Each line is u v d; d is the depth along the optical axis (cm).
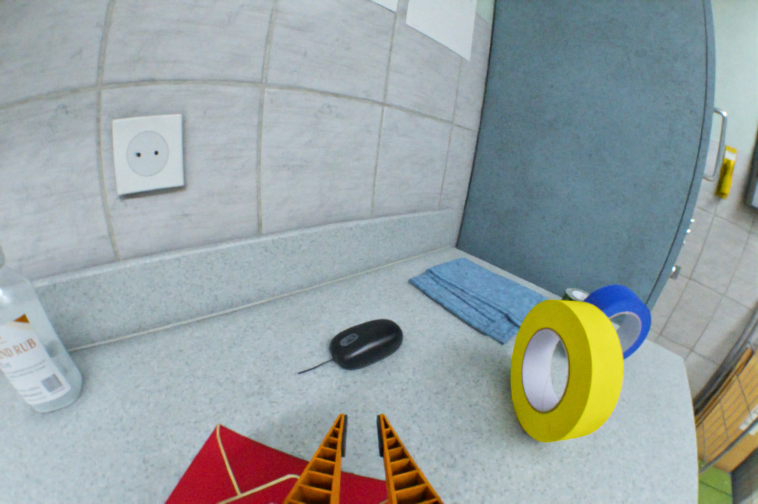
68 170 13.2
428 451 18.3
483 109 58.2
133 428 12.3
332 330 32.1
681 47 21.6
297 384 23.3
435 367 28.3
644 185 35.4
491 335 34.2
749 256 44.0
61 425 7.6
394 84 39.4
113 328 19.5
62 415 8.4
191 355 22.7
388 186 47.4
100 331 18.1
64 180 13.1
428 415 22.0
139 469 9.5
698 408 57.5
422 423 21.1
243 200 30.4
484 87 56.6
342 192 41.0
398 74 39.1
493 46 51.4
